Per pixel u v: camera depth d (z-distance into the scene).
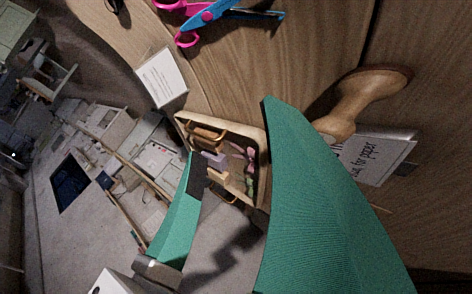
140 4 0.117
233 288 0.451
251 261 0.424
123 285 0.051
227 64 0.088
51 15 1.163
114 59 1.280
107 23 0.202
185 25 0.091
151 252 0.070
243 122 0.119
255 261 0.403
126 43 0.221
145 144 1.492
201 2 0.060
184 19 0.091
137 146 1.572
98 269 1.735
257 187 0.151
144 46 0.191
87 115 3.591
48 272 2.530
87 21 0.232
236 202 0.662
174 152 1.136
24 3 1.145
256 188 0.154
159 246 0.066
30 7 1.180
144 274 0.061
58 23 1.254
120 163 2.118
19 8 1.080
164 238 0.065
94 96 3.103
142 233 1.469
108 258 1.703
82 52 1.607
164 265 0.059
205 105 0.177
